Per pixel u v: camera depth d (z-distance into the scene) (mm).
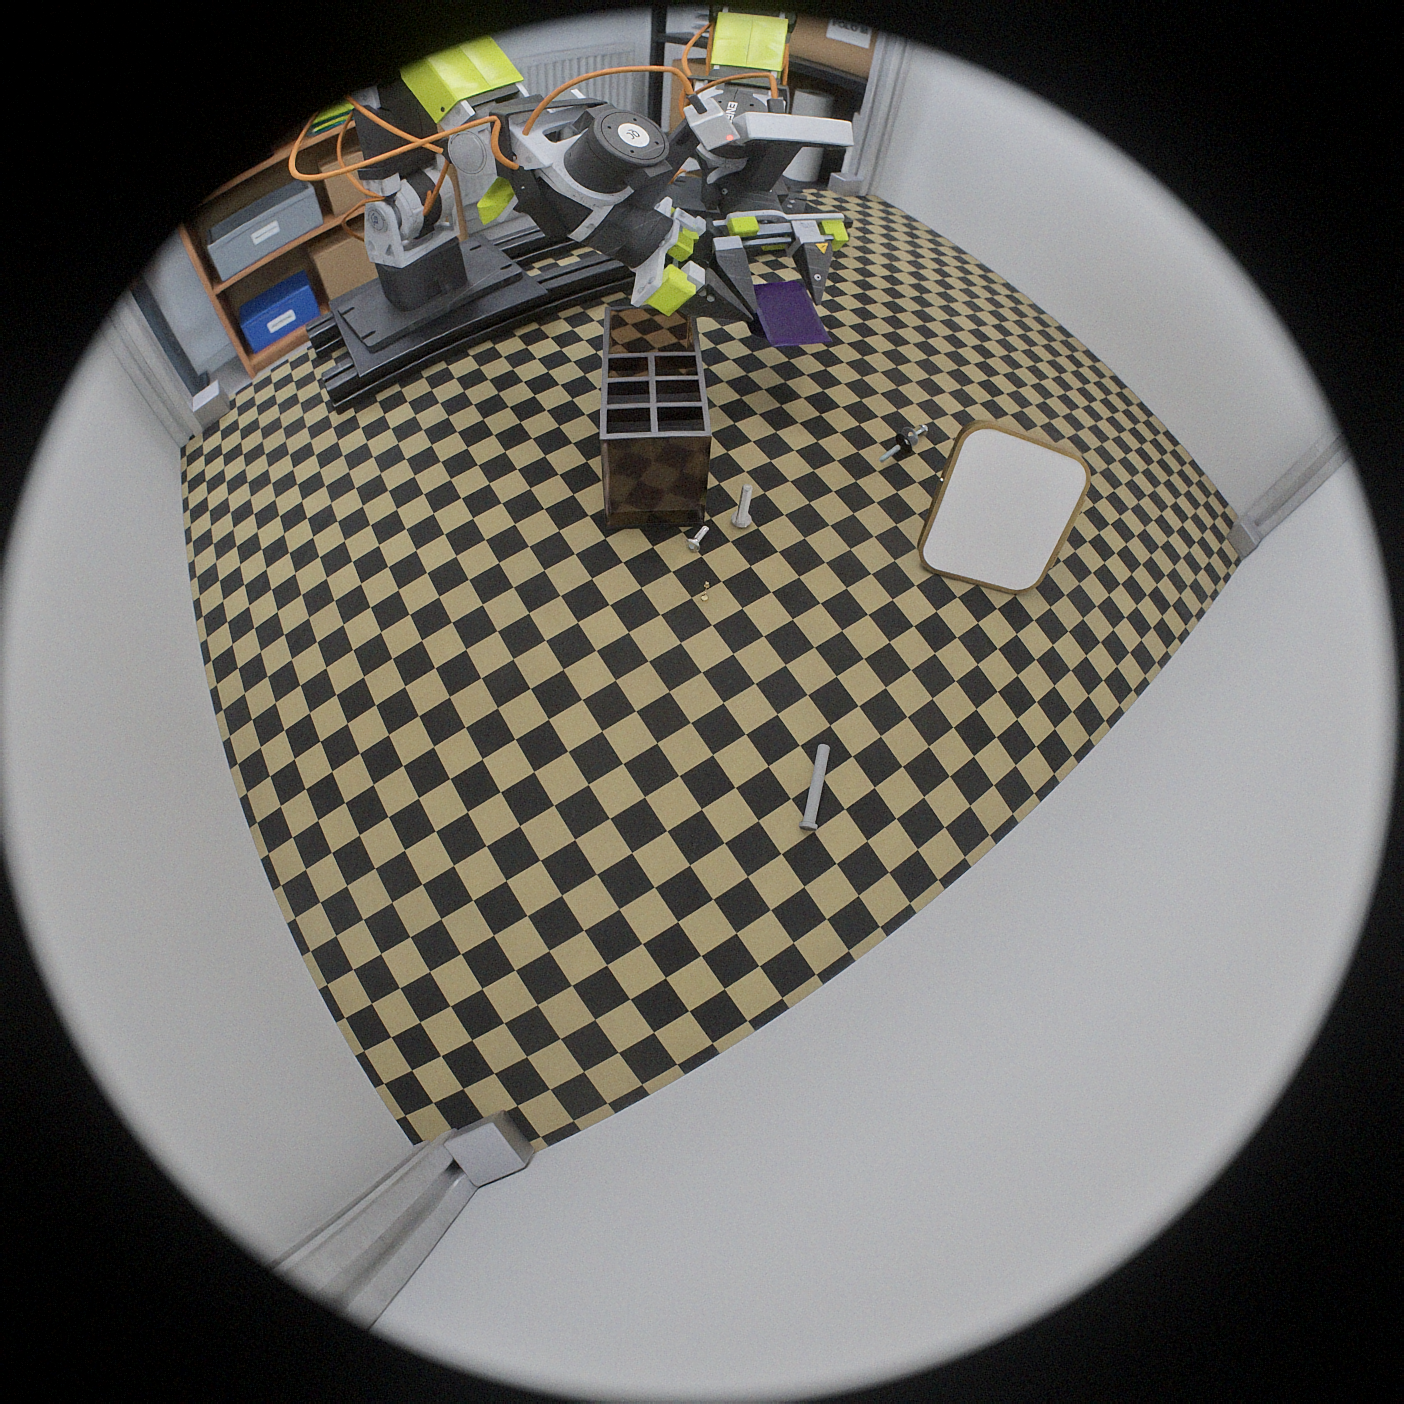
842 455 522
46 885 145
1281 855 110
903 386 564
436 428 514
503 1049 352
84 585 257
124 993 165
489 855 395
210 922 272
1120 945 153
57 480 233
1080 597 491
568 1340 97
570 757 420
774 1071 268
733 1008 371
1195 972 107
